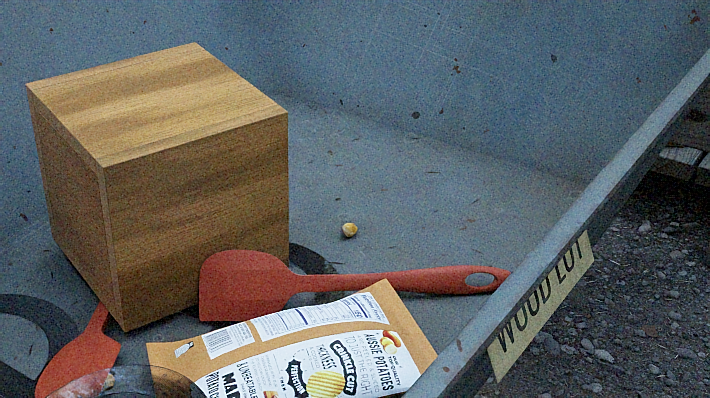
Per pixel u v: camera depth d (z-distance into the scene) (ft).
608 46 2.673
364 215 2.707
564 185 2.791
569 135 2.772
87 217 2.228
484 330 1.178
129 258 2.169
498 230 2.628
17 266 2.551
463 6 2.892
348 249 2.574
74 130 2.137
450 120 2.973
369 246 2.583
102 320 2.306
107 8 2.892
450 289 2.379
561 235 1.339
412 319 2.192
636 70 2.641
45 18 2.731
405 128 3.063
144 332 2.315
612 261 4.476
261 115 2.222
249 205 2.310
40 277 2.508
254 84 3.292
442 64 2.959
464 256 2.534
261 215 2.349
